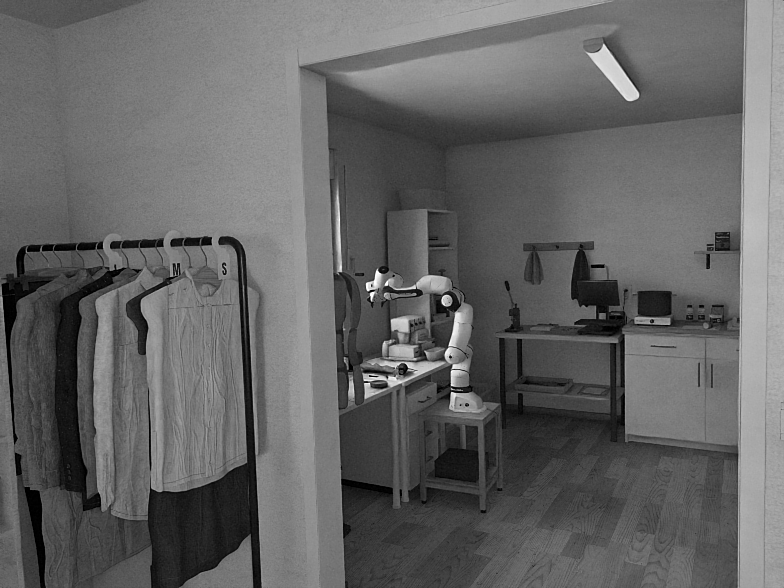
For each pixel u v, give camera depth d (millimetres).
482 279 5768
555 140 5347
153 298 1682
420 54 1864
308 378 2030
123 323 1830
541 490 3898
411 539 3304
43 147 2474
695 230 4891
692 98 4126
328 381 2104
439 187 5734
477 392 5785
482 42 1772
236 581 2279
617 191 5142
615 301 4960
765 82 1366
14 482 2008
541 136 5401
